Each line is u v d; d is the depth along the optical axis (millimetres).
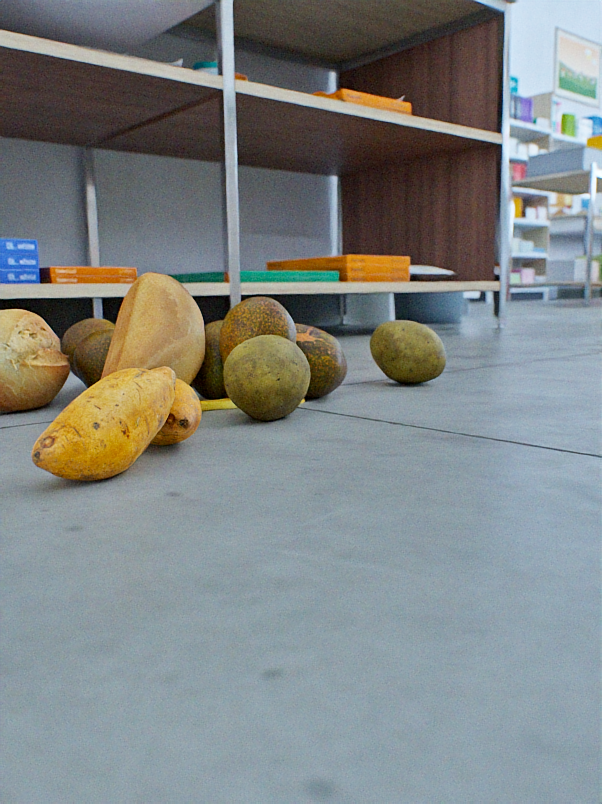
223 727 178
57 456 389
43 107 1517
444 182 2145
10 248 1244
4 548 310
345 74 2405
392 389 800
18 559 296
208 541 314
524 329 2001
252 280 1573
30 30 1527
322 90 2440
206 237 2208
